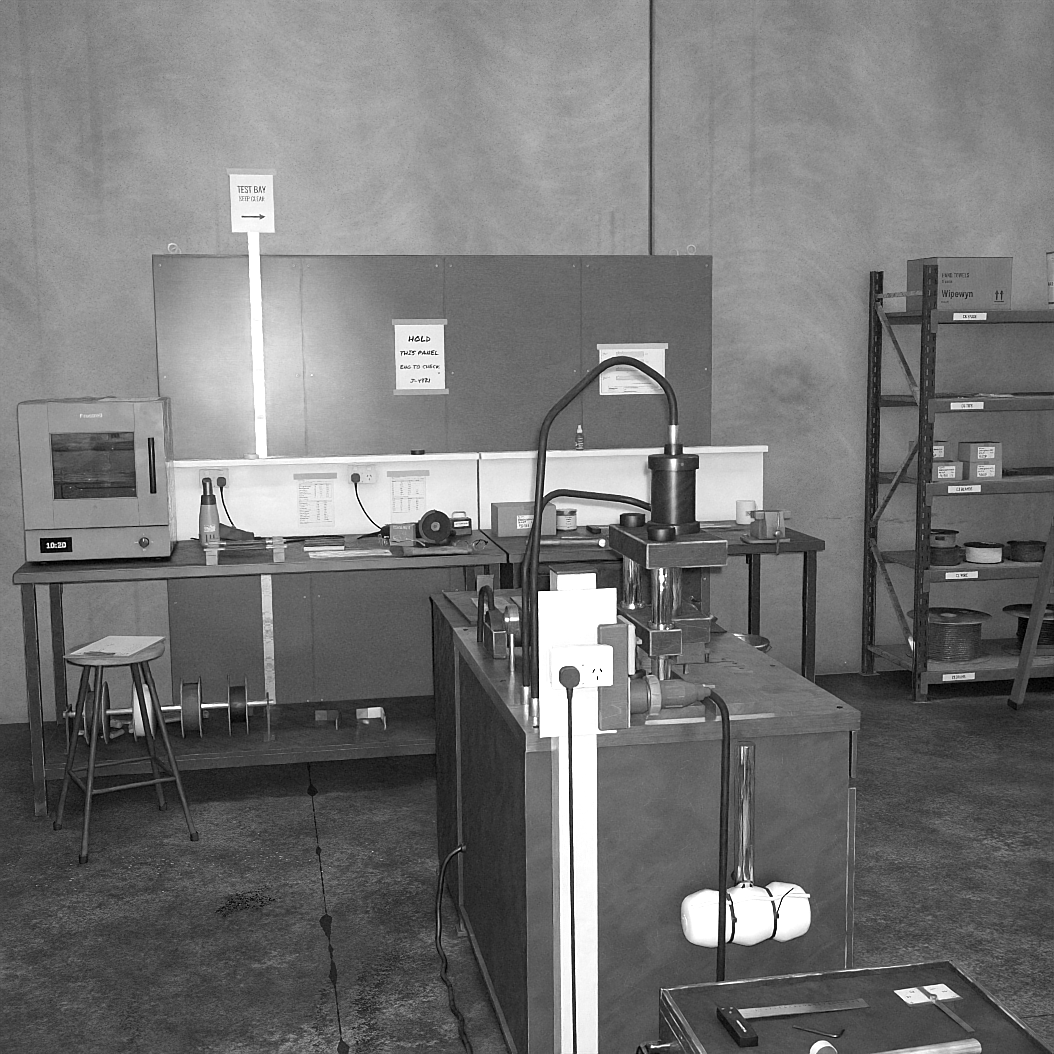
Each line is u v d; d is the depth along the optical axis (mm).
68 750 5076
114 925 4064
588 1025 2714
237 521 5628
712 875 2918
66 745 5195
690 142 6511
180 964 3803
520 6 6280
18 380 6070
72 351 6097
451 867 4102
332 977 3714
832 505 6884
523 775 2829
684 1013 2651
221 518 5614
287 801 5142
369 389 5913
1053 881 4318
